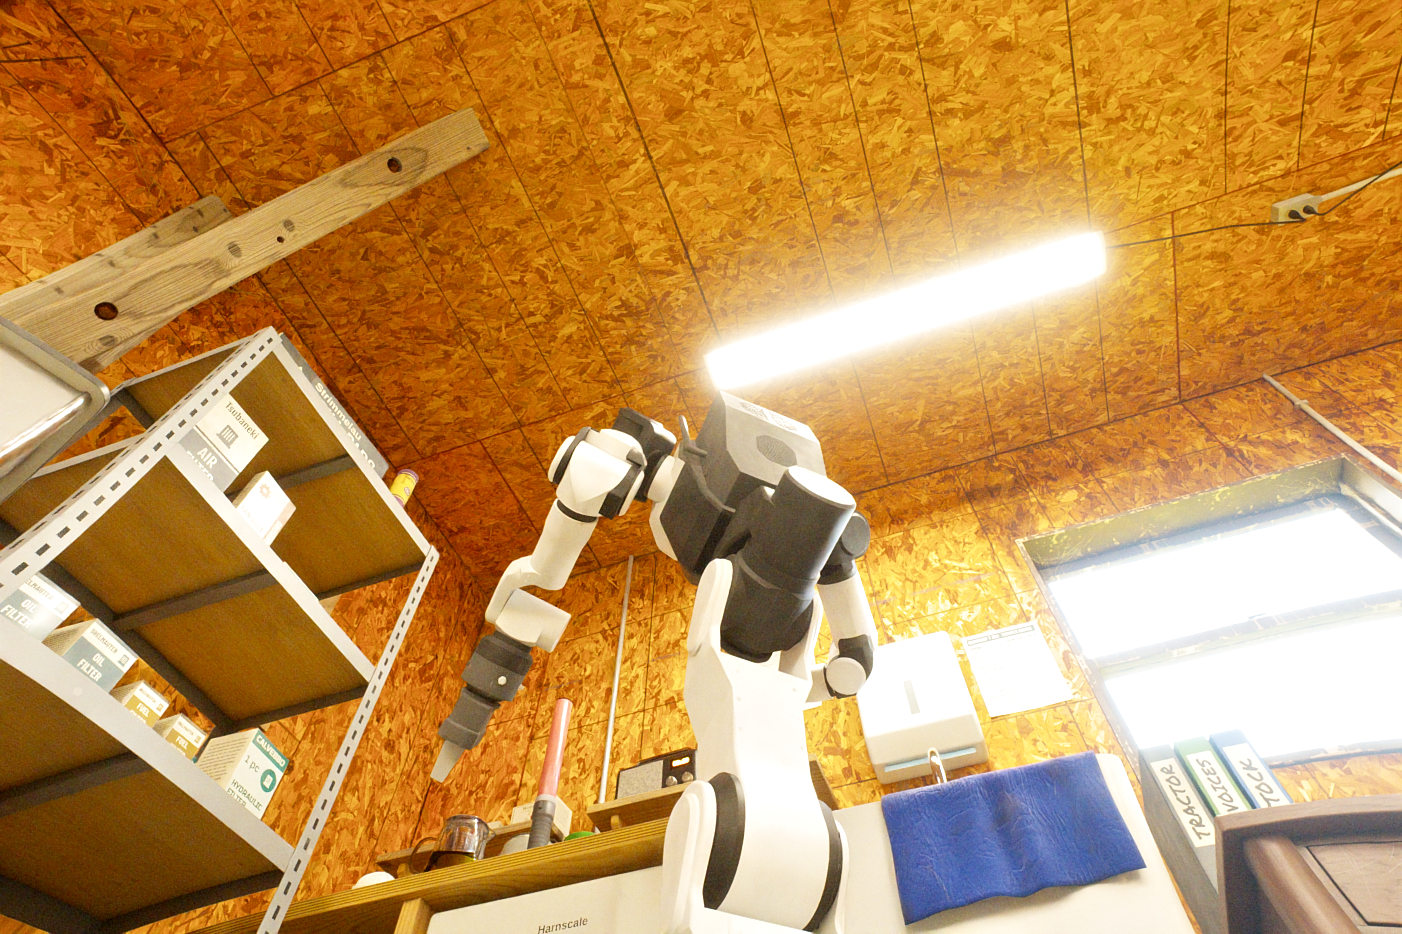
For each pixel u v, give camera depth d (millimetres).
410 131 2299
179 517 1478
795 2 2132
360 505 1972
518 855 1374
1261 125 2322
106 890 1410
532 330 2644
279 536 2022
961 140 2332
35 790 1219
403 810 2450
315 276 2534
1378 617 2126
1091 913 1038
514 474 2966
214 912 1781
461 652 3006
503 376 2738
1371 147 2368
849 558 1505
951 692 2054
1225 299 2620
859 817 1239
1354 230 2501
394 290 2563
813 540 1077
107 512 1469
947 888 1091
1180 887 1513
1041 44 2196
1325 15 2180
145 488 1441
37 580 1172
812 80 2238
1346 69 2252
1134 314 2645
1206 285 2592
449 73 2217
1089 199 2433
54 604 1181
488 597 3307
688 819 860
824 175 2380
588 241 2481
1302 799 1710
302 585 1582
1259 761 1415
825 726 2257
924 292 2367
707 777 983
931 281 2569
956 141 2334
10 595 1138
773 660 2514
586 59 2201
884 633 2450
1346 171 2402
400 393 2770
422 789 2564
